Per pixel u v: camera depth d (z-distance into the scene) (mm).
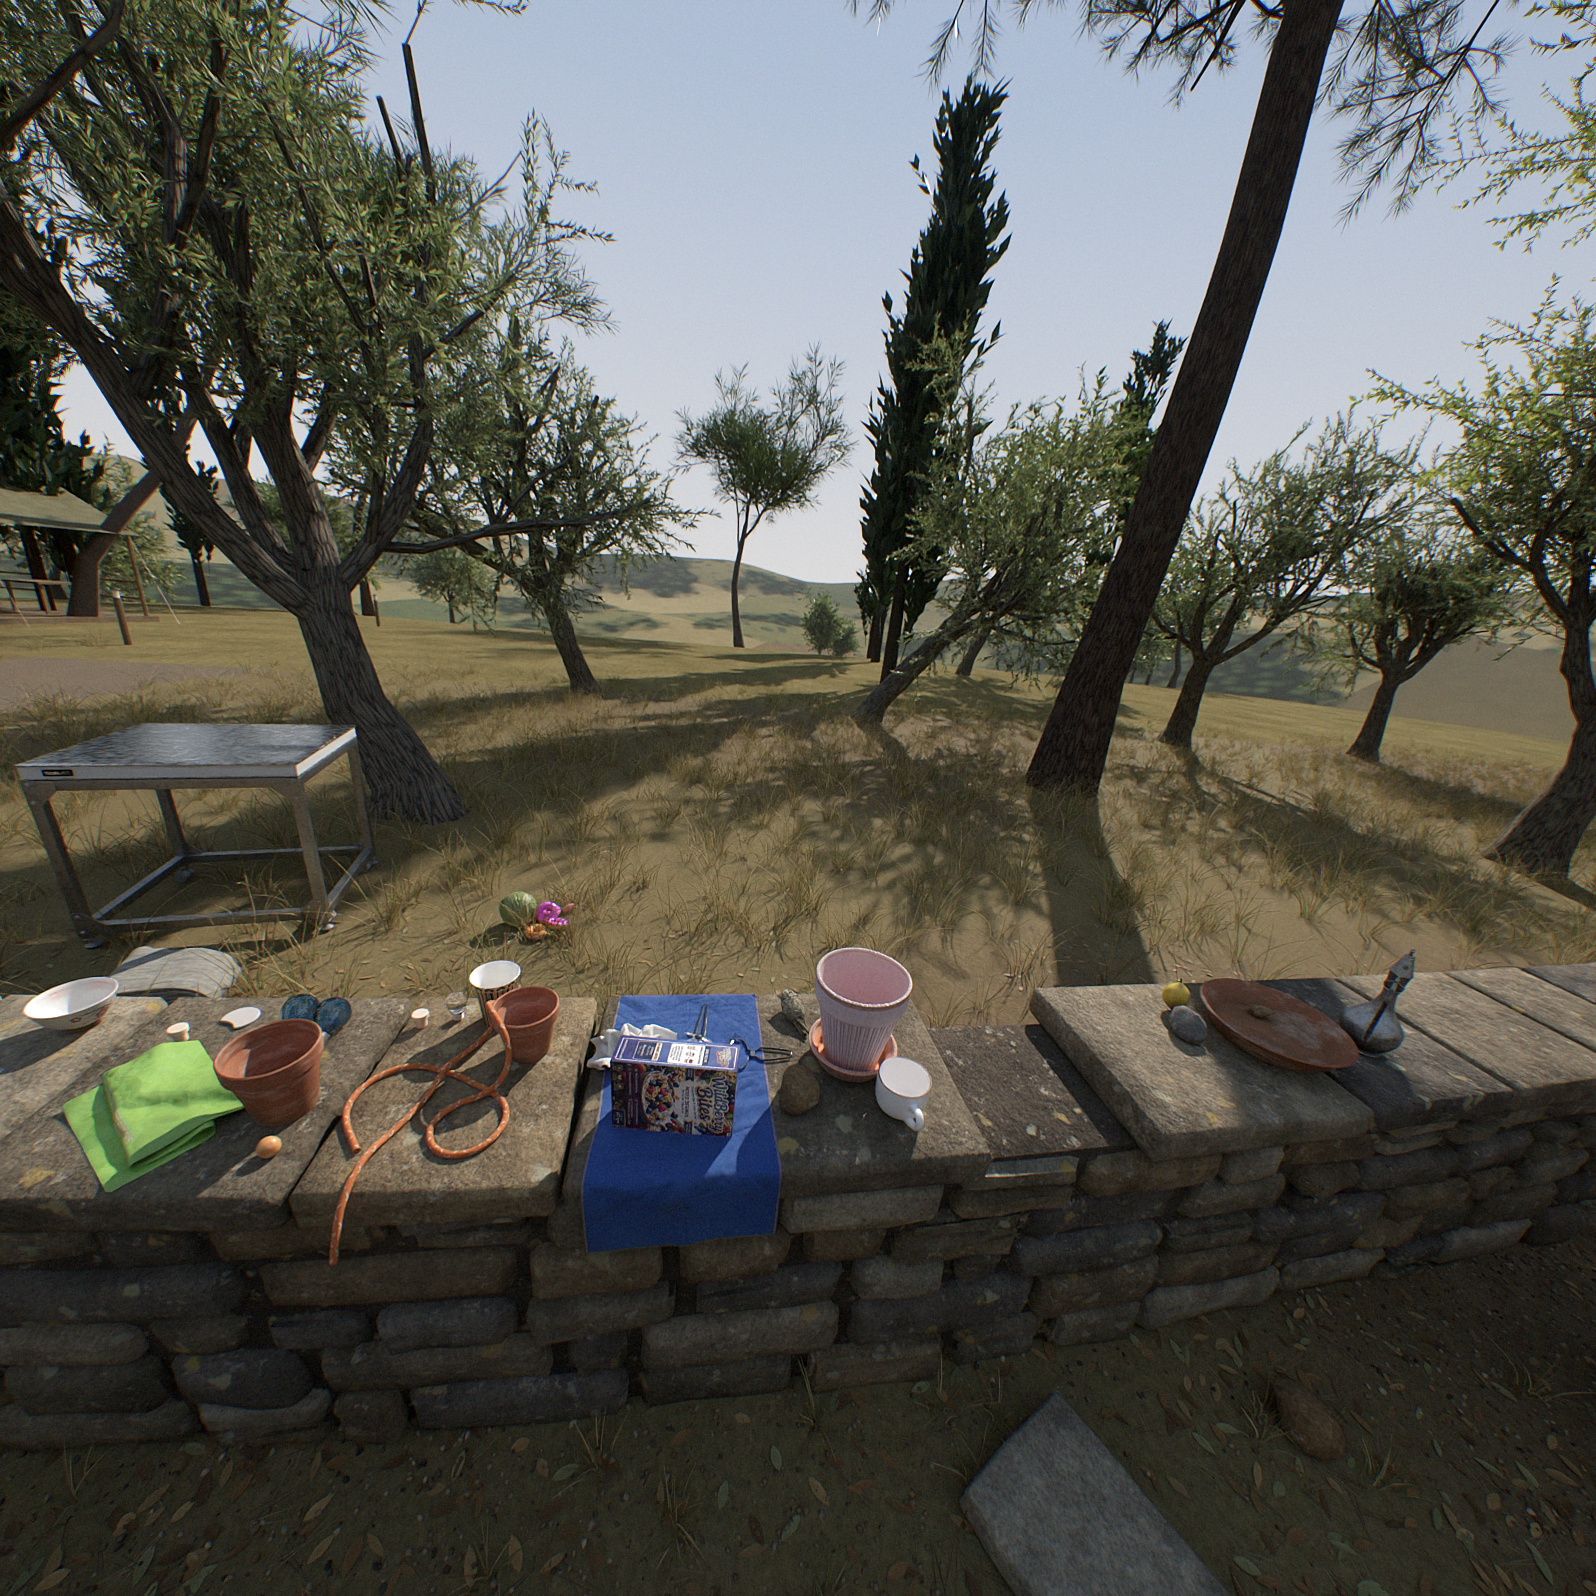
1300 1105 1091
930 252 11228
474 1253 894
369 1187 775
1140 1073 1145
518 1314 972
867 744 7296
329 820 3424
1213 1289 1307
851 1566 896
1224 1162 1132
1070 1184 1081
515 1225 871
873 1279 1032
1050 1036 1342
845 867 3608
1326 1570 936
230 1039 988
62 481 13170
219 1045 972
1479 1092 1159
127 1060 916
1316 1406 1113
